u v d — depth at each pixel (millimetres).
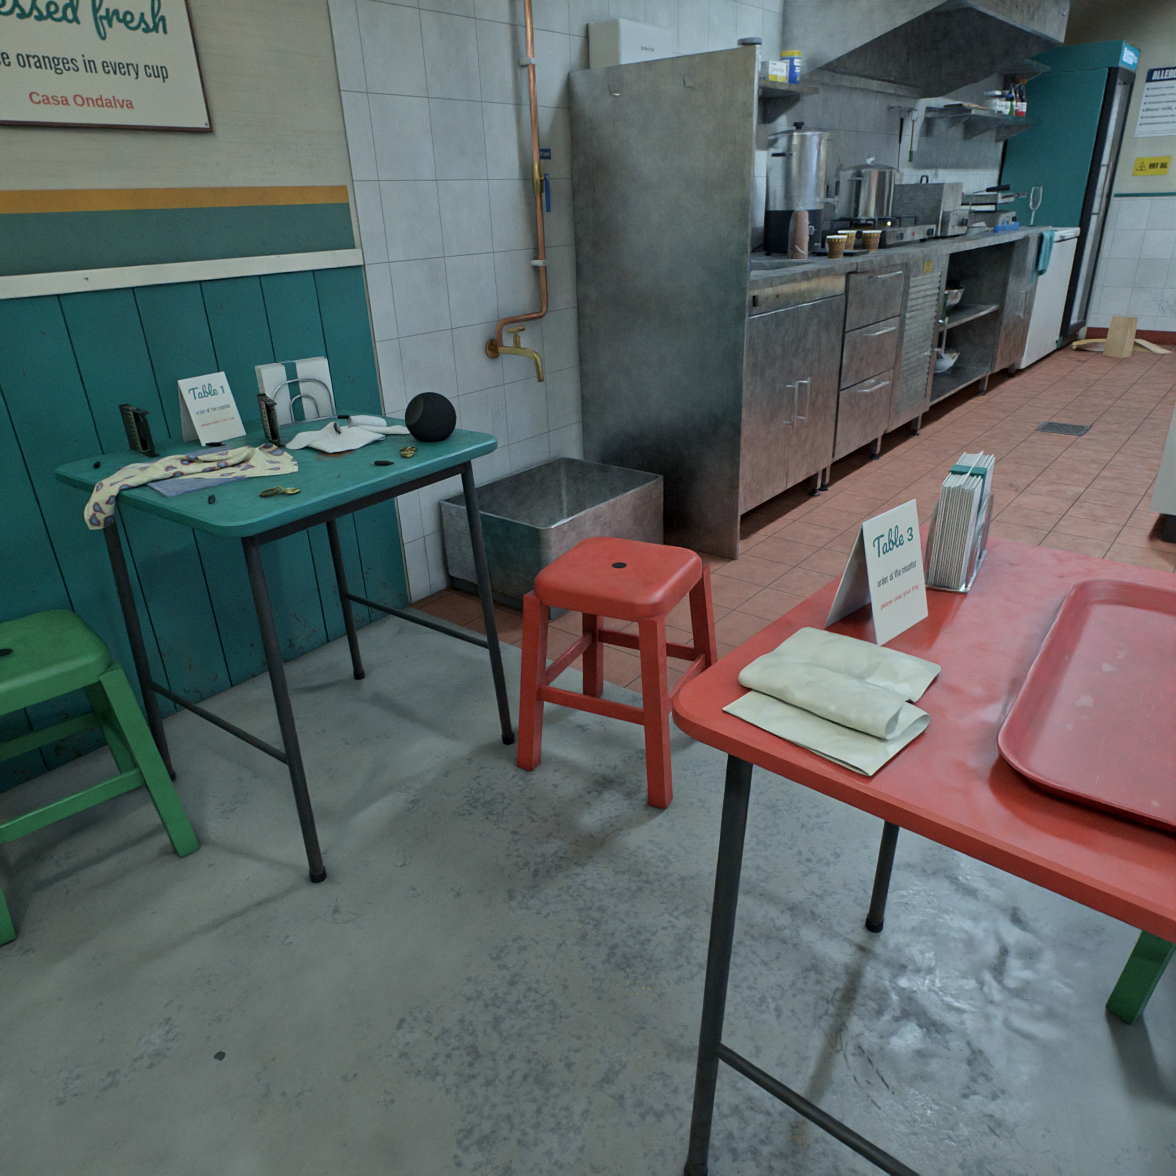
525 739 1847
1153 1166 1086
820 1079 1206
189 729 2069
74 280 1726
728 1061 963
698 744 1947
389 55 2168
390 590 2589
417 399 1641
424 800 1795
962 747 706
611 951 1421
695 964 1392
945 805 641
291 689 2226
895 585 876
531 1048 1264
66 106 1651
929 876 1553
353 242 2219
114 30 1683
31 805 1821
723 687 803
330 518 1454
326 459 1569
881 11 3279
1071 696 765
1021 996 1319
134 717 1538
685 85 2394
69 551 1850
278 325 2101
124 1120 1183
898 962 1384
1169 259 6214
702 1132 1034
